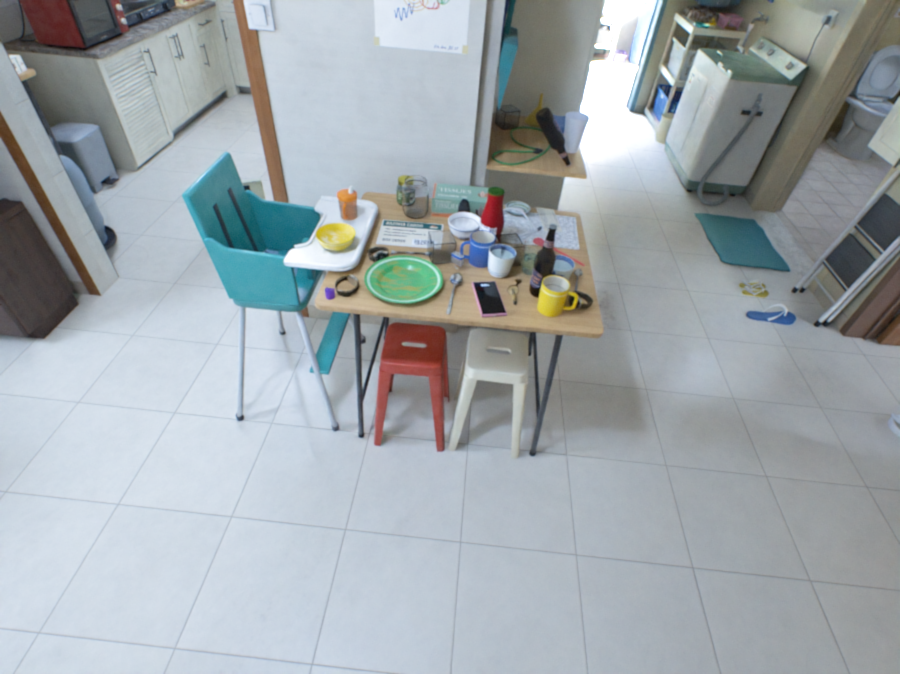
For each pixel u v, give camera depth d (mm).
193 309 2466
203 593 1535
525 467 1934
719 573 1683
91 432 1922
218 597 1530
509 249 1575
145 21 3527
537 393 1941
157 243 2848
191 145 3797
